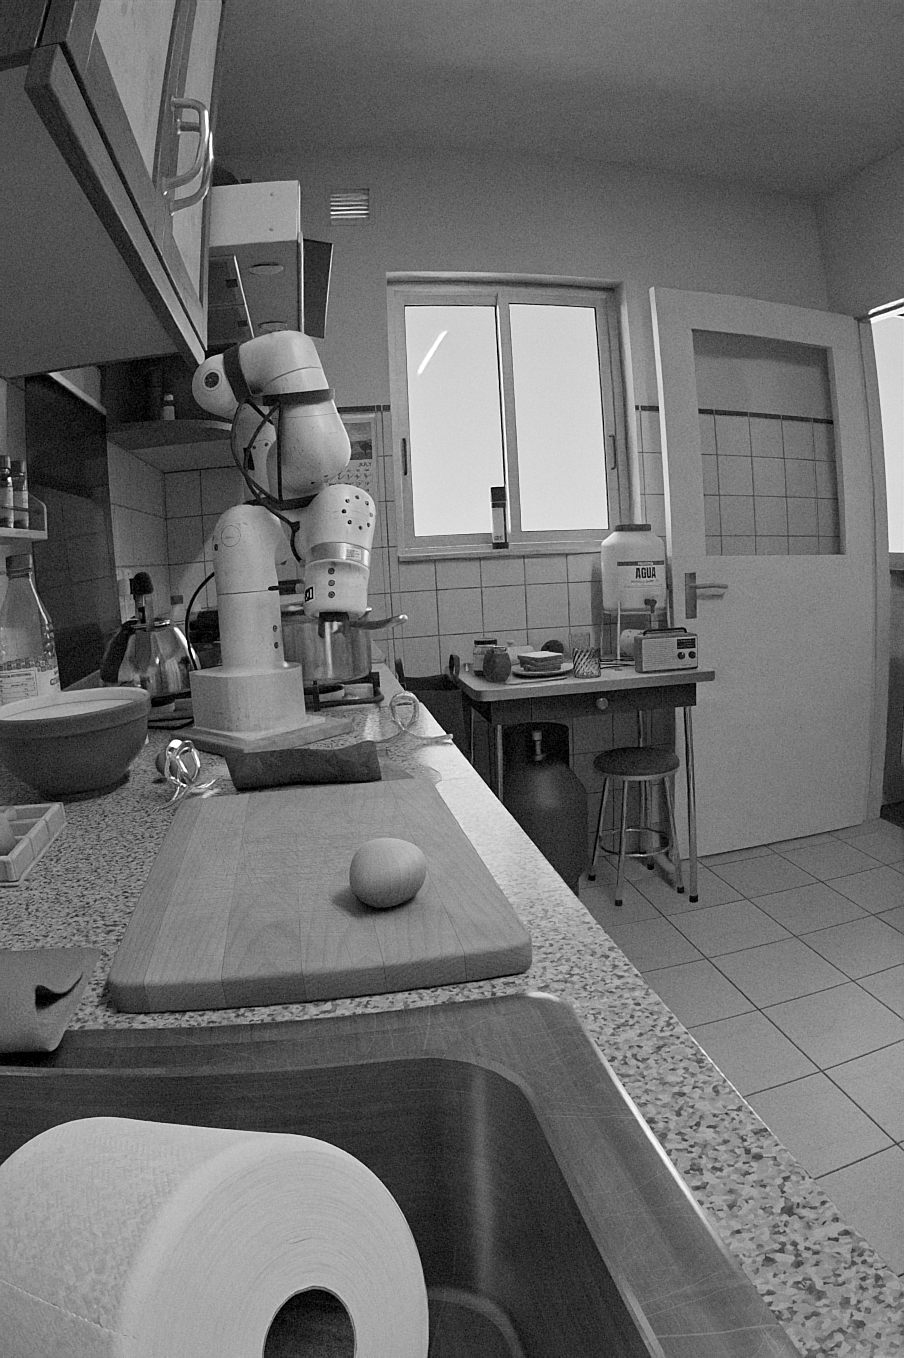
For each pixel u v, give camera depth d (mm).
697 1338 168
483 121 2175
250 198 1028
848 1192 1121
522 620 2701
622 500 2811
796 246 2688
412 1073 339
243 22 1449
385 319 2441
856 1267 184
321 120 2076
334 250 2363
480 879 493
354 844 564
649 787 2649
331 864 527
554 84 1929
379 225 2377
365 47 1666
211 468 2410
